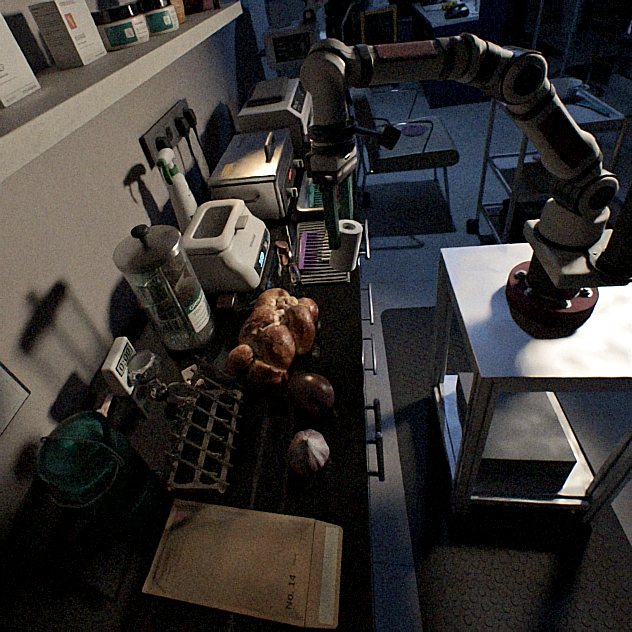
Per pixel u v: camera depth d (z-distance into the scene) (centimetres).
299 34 158.7
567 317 79.7
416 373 160.2
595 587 102.1
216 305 84.4
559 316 80.0
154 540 50.9
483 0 325.7
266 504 51.8
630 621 96.2
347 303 77.9
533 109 57.1
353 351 68.6
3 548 53.4
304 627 41.7
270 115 125.4
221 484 52.4
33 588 49.0
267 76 241.0
